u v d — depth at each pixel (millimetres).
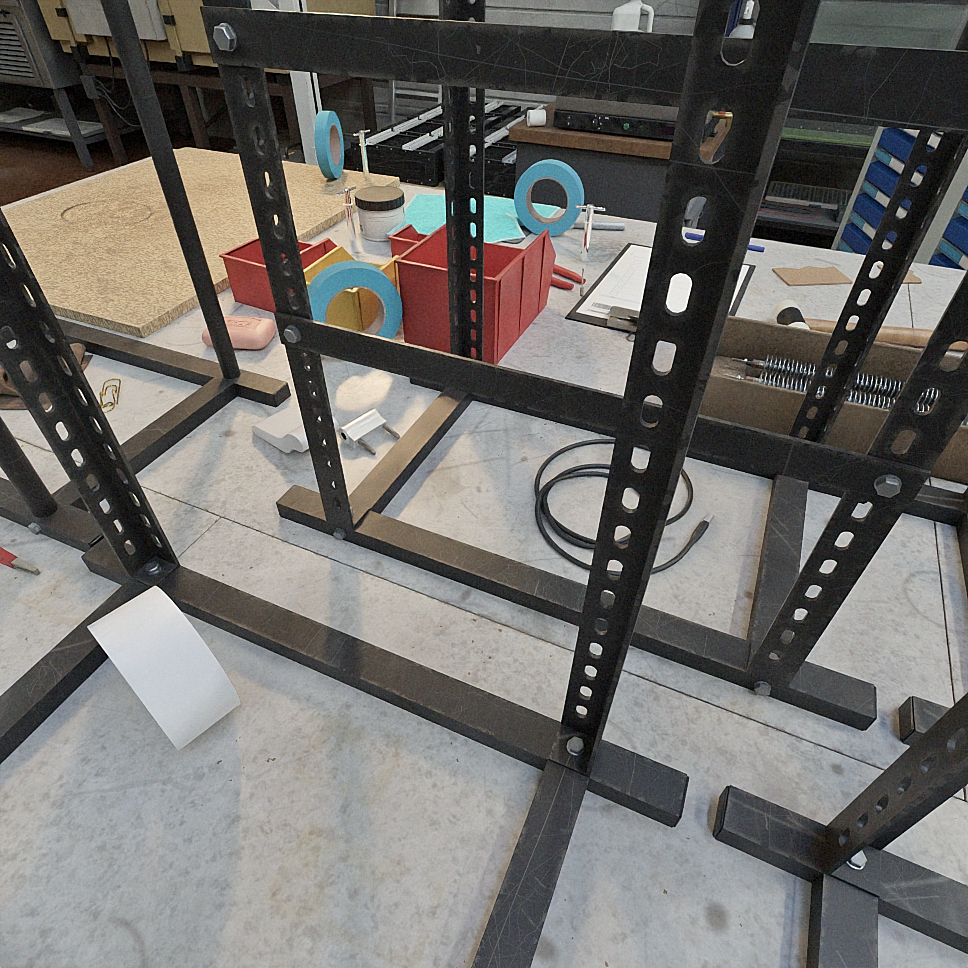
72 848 405
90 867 397
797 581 402
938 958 363
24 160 4481
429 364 415
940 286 1024
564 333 907
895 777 325
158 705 392
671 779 418
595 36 263
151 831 413
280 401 770
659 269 214
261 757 449
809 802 427
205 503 643
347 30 303
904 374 761
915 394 301
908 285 1028
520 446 713
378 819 418
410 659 508
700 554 592
